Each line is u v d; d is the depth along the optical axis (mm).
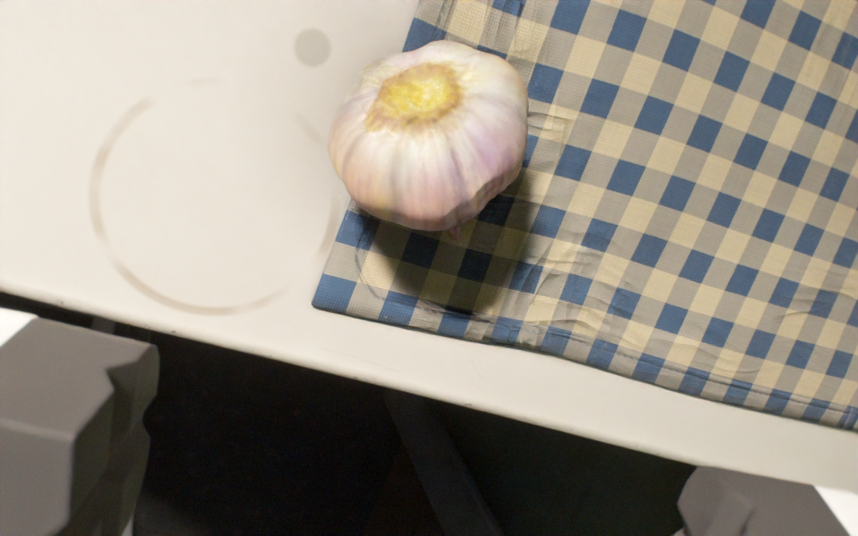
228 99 229
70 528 54
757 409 337
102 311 241
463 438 1150
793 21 275
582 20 252
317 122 239
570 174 270
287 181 243
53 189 224
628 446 327
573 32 252
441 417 1232
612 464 841
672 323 306
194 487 1385
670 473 762
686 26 263
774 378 333
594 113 265
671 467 763
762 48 275
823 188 306
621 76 263
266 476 1420
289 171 242
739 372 326
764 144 290
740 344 321
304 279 256
